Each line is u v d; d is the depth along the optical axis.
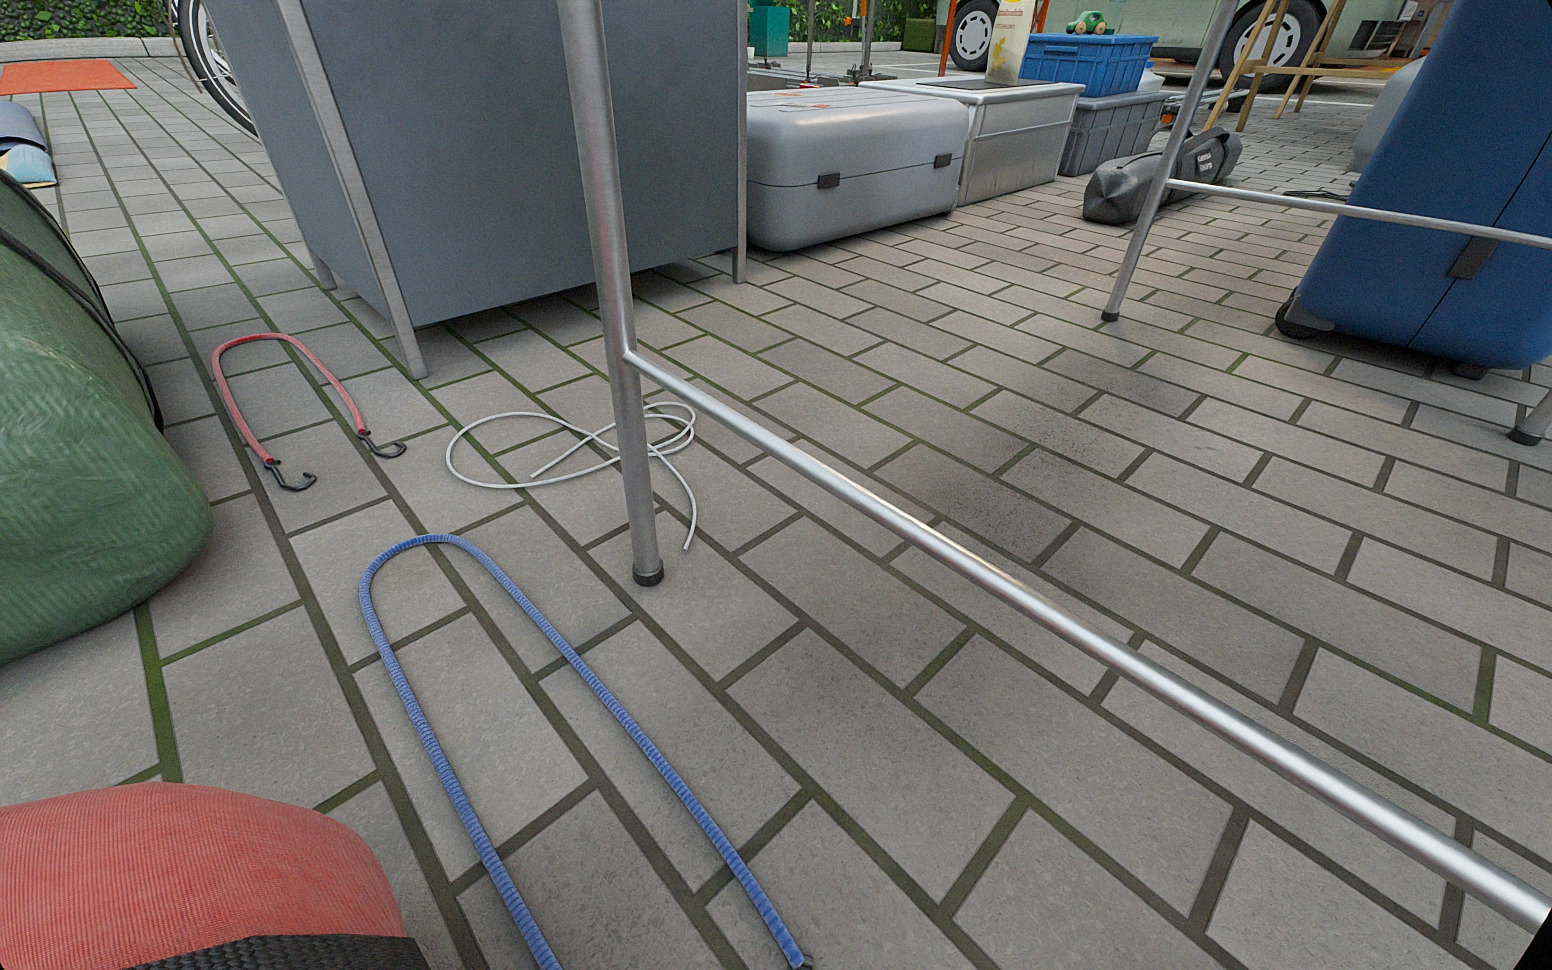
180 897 0.175
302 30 0.613
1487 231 0.730
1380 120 2.094
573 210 0.880
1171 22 4.833
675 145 0.944
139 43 4.385
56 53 4.158
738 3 0.911
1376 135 2.108
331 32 0.629
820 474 0.314
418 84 0.695
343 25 0.633
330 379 0.817
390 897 0.248
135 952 0.158
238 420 0.730
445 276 0.802
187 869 0.184
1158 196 0.944
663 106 0.903
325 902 0.201
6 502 0.407
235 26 0.772
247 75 0.838
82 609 0.472
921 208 1.477
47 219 0.713
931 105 1.376
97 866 0.177
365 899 0.221
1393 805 0.185
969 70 6.055
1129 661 0.225
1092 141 2.019
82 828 0.189
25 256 0.505
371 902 0.224
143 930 0.164
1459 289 0.848
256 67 0.779
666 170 0.952
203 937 0.168
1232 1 0.807
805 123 1.153
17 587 0.438
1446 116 0.799
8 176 0.678
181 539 0.492
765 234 1.248
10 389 0.395
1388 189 0.860
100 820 0.194
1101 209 1.551
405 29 0.667
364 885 0.228
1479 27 0.752
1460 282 0.845
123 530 0.459
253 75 0.810
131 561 0.476
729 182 1.043
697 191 1.008
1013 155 1.751
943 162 1.441
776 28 7.136
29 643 0.458
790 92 1.456
